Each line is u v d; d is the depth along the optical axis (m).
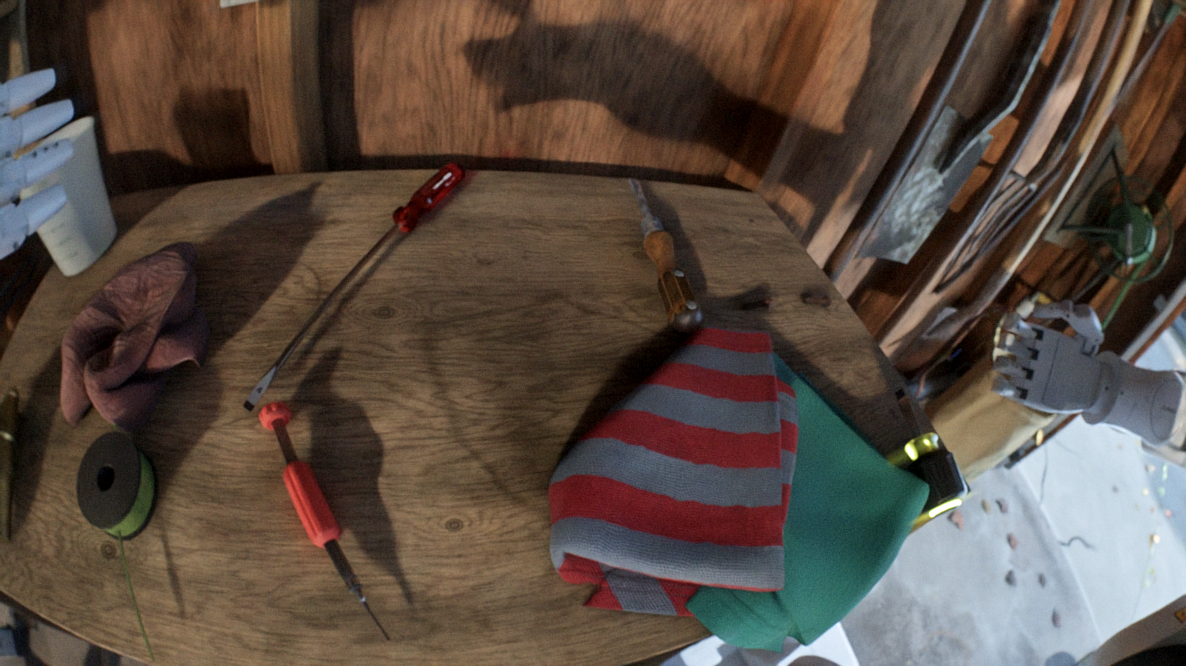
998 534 1.187
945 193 0.606
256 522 0.152
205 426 0.170
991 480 1.385
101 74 0.187
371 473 0.197
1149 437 0.207
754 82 0.544
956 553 1.104
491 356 0.275
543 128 0.516
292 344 0.217
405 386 0.240
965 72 0.599
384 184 0.377
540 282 0.337
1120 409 0.233
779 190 0.711
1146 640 0.083
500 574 0.182
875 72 0.570
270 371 0.199
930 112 0.433
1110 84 0.465
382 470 0.200
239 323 0.225
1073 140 0.837
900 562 1.056
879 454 0.275
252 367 0.209
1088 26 0.528
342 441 0.202
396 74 0.401
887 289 1.015
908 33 0.522
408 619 0.152
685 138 0.587
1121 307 1.027
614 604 0.183
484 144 0.506
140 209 0.250
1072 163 0.605
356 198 0.351
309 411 0.206
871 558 0.218
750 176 0.591
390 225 0.338
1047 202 0.682
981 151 0.545
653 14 0.441
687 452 0.241
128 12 0.166
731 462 0.240
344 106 0.402
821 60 0.448
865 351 0.387
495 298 0.312
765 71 0.534
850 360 0.371
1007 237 1.124
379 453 0.206
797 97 0.486
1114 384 0.246
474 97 0.457
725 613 0.189
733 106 0.566
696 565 0.192
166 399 0.166
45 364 0.113
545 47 0.438
